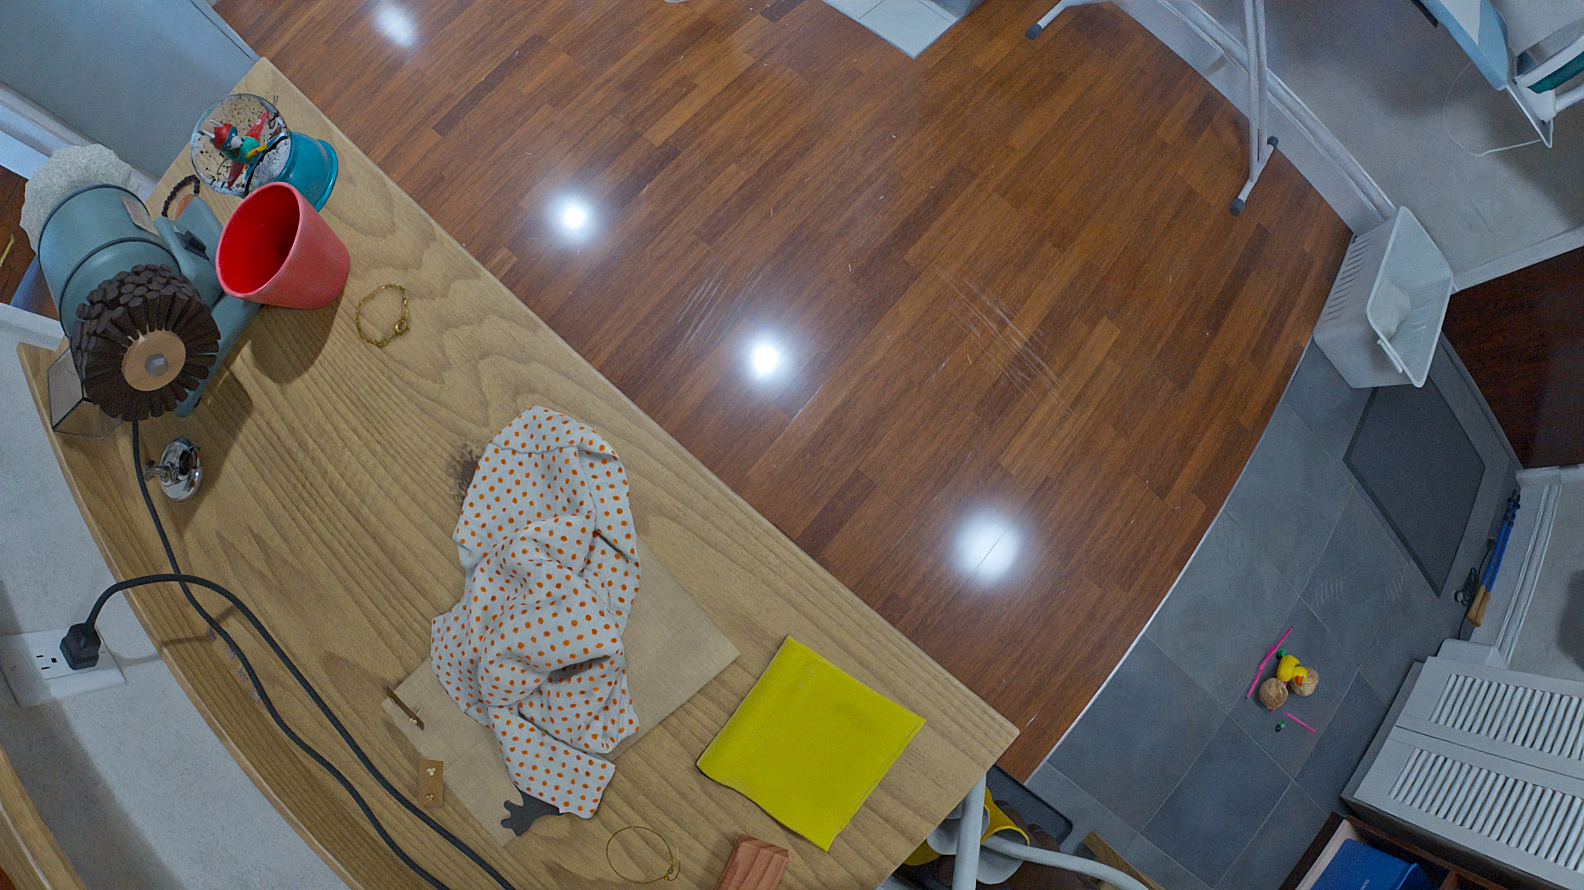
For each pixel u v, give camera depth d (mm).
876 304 1421
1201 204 1496
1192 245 1480
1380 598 1408
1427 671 1283
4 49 535
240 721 418
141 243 344
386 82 1440
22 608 277
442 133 1428
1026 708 1344
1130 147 1502
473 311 497
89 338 291
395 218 502
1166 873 1308
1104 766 1335
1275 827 1329
